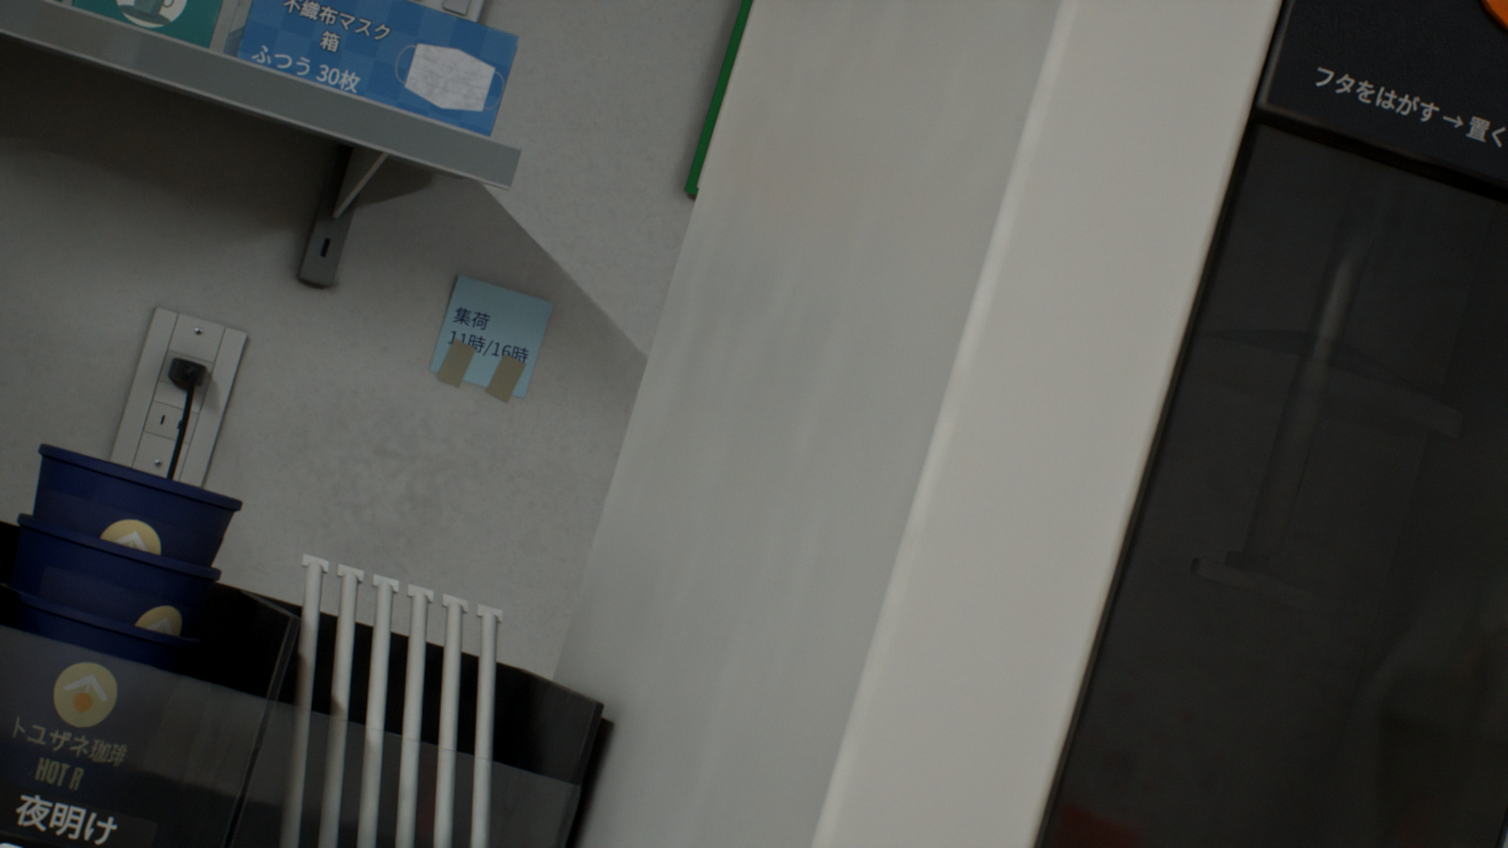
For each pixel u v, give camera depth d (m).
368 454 3.295
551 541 3.329
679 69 3.344
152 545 1.548
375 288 3.293
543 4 3.318
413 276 3.300
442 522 3.309
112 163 3.245
